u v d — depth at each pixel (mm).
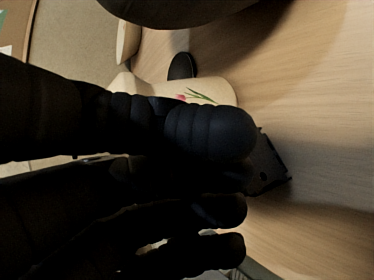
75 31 504
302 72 105
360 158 74
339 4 62
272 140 141
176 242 55
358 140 75
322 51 86
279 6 104
